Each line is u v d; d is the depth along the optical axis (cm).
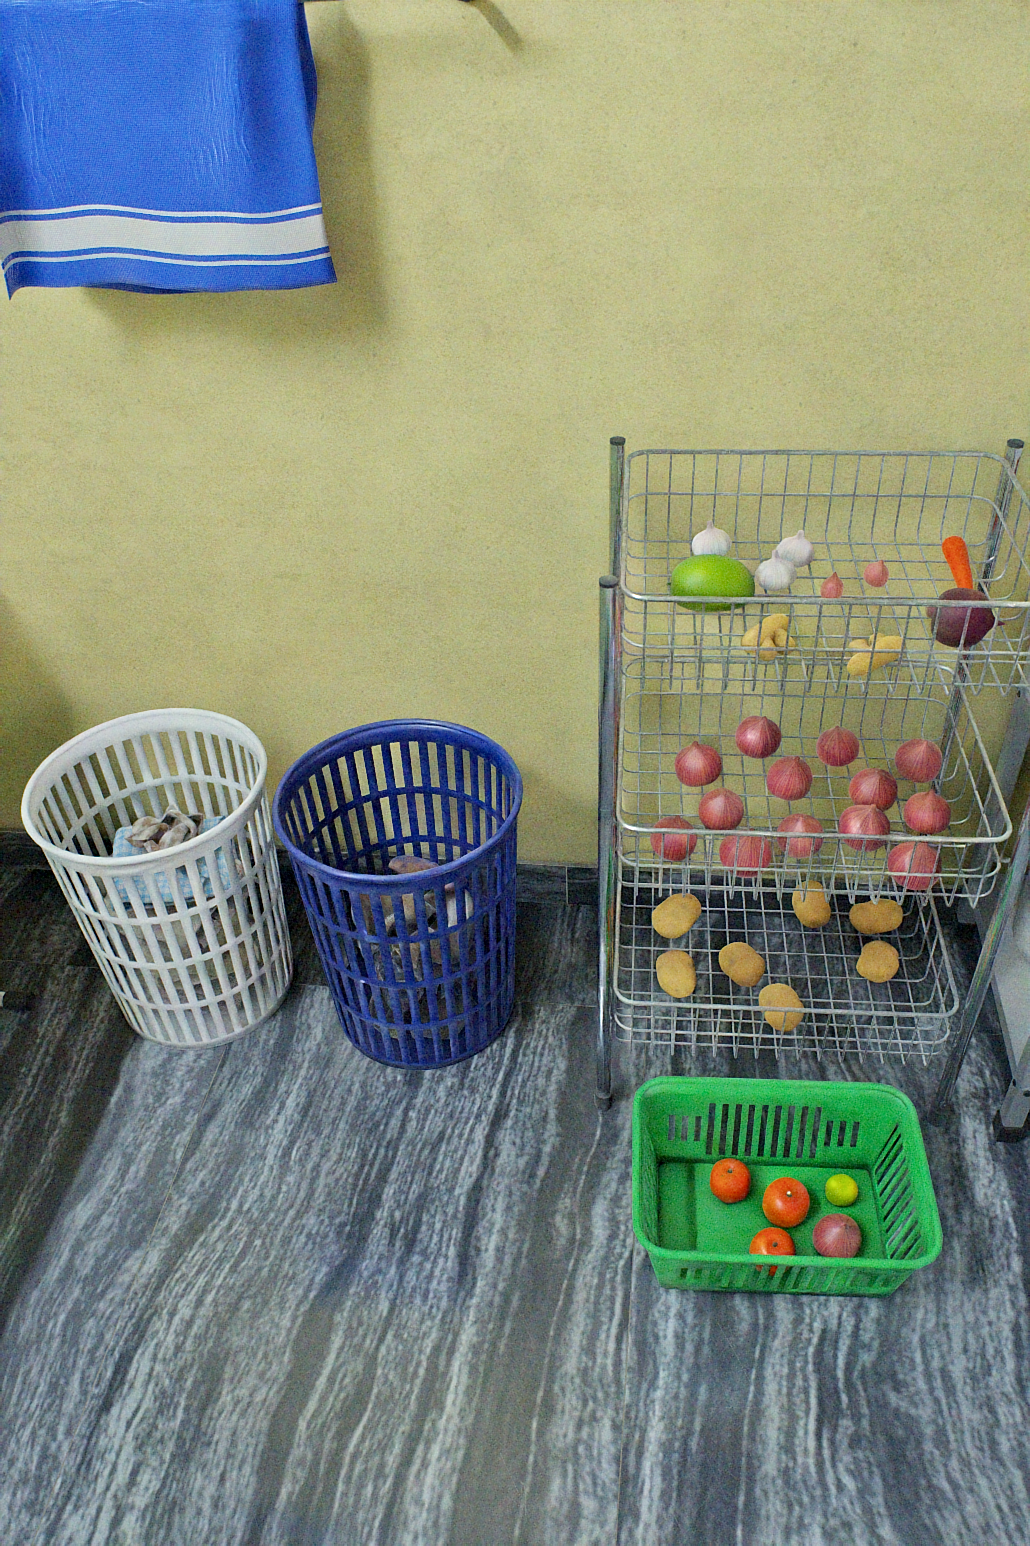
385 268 128.0
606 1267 137.9
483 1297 135.6
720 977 172.6
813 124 113.5
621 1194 145.4
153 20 106.9
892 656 112.9
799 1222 139.0
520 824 177.4
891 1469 118.8
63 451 147.4
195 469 146.7
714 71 111.8
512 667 159.5
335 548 151.3
